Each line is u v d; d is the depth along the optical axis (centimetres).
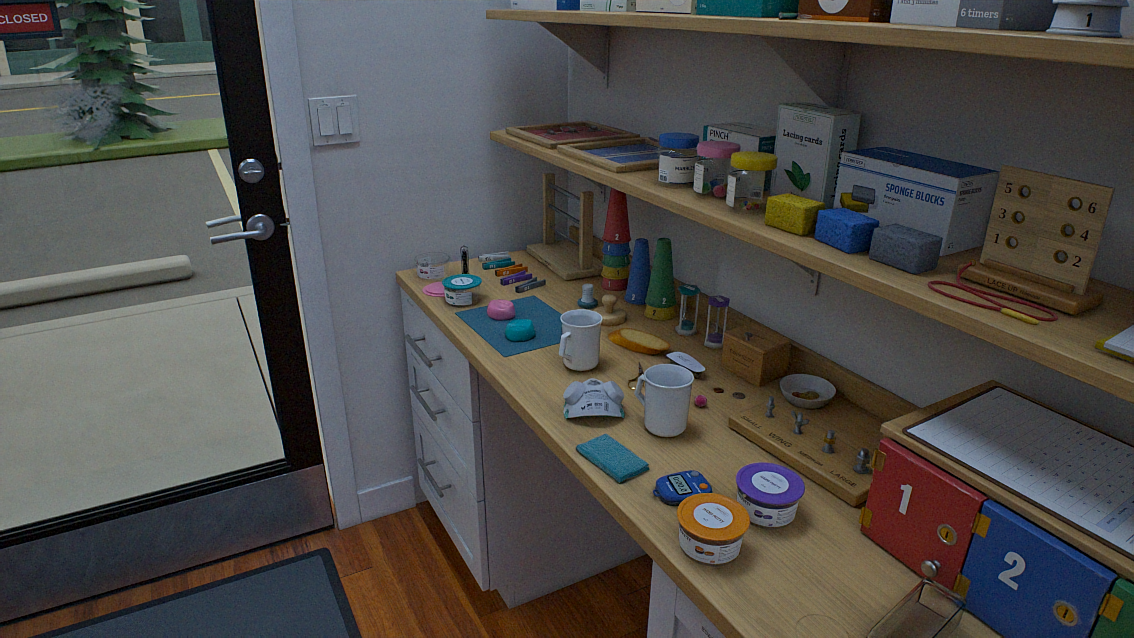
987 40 72.0
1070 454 85.6
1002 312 80.3
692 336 156.2
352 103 175.2
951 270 93.5
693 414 127.1
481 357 147.0
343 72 172.1
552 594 193.6
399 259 196.4
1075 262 80.8
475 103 190.9
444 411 178.5
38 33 140.6
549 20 150.4
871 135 118.0
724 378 139.0
